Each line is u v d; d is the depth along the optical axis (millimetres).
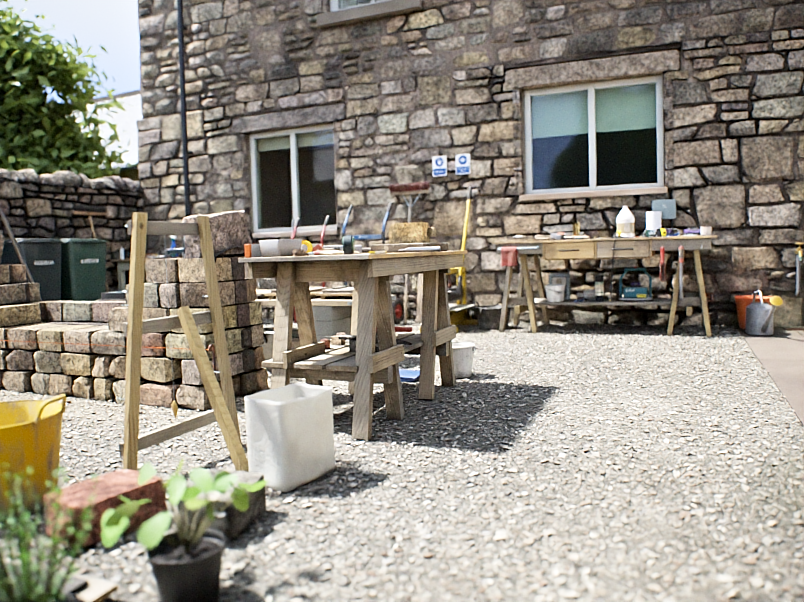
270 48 7328
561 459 2258
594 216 6075
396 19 6685
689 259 5798
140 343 2080
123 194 7981
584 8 5942
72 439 2684
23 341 3667
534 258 6106
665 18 5702
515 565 1513
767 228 5529
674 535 1629
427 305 3278
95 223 7565
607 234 6045
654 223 5636
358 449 2461
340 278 2736
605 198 6017
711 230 5309
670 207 5686
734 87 5516
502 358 4398
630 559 1515
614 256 5240
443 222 6675
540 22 6137
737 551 1527
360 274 2646
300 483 2073
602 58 5925
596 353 4439
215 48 7632
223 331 2467
